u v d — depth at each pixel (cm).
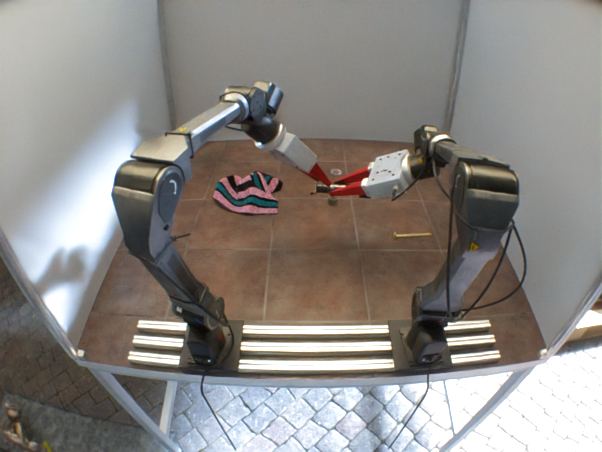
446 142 62.5
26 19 39.8
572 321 64.1
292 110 138.2
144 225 43.1
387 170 80.5
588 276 61.4
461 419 143.1
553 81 66.8
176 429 137.8
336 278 92.3
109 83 82.5
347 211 111.9
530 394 148.6
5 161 46.1
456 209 46.5
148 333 78.3
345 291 89.3
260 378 72.0
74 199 73.5
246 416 145.8
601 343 165.7
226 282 90.5
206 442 135.2
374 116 140.1
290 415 146.7
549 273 77.1
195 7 105.4
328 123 142.4
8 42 37.4
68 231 71.6
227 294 87.8
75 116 68.9
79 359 71.0
